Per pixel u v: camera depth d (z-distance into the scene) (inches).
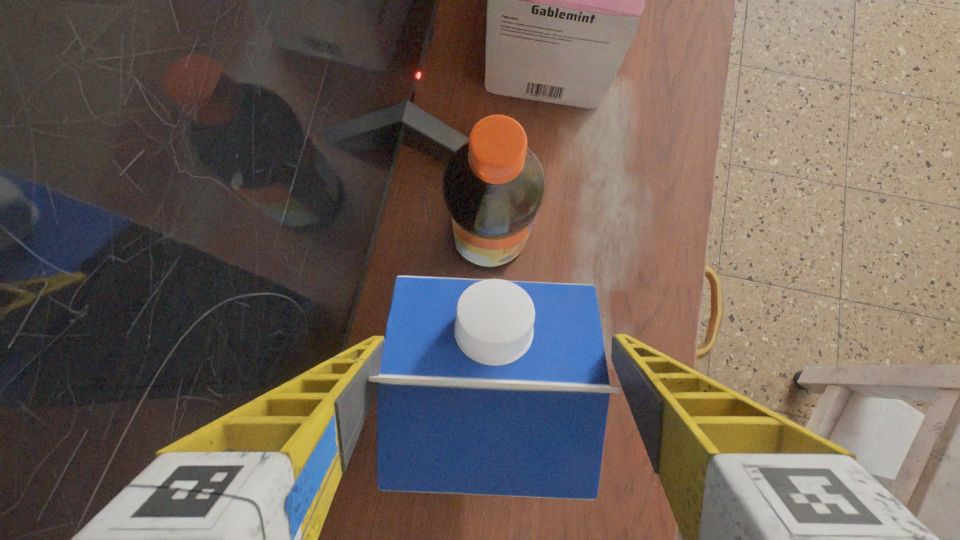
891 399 32.41
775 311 39.07
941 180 41.80
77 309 4.56
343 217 11.33
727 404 4.85
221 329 7.09
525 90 17.80
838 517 3.18
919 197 41.43
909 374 28.09
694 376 5.39
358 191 12.03
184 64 5.26
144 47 4.70
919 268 40.05
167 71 5.05
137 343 5.44
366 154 12.06
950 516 22.71
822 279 39.72
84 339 4.71
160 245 5.47
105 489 5.43
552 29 14.51
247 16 6.18
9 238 3.81
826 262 40.04
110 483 5.49
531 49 15.51
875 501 3.32
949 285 39.77
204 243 6.26
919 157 42.25
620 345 6.55
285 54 7.28
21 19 3.57
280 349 9.33
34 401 4.32
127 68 4.55
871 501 3.31
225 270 6.87
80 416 4.86
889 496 3.37
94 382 4.95
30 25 3.64
